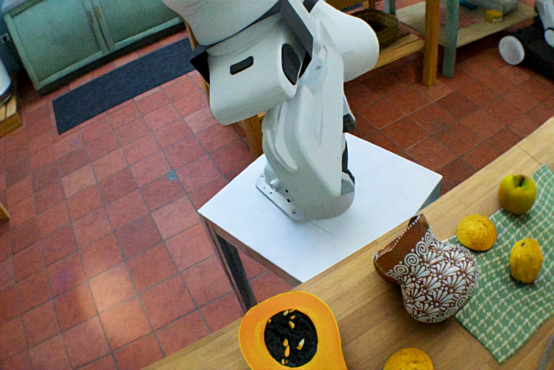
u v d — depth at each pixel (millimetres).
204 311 1721
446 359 596
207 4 298
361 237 862
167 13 3292
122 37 3220
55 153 2614
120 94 2950
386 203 911
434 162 2095
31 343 1679
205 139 2460
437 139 2205
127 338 1669
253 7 304
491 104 2341
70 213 2214
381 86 2578
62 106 2999
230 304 1729
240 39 316
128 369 1570
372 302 688
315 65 386
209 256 1908
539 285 642
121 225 2103
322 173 343
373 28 2551
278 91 297
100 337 1682
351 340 648
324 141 364
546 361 538
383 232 862
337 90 431
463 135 2197
